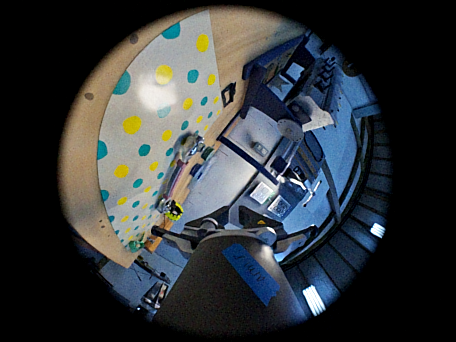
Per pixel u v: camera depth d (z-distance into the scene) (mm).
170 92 54
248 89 176
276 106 175
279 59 121
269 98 164
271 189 642
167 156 137
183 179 325
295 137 210
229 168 641
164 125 84
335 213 755
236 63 75
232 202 697
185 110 97
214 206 711
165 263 1031
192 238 58
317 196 665
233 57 59
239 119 519
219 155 625
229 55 52
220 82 100
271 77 276
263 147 548
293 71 369
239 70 97
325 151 553
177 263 1137
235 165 635
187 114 108
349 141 532
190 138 143
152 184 130
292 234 51
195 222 79
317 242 1035
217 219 96
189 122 129
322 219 895
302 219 734
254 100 211
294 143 556
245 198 664
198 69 52
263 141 590
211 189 680
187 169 299
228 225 752
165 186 194
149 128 65
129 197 79
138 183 89
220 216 106
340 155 531
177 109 83
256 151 586
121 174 54
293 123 168
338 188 745
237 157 623
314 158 555
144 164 88
